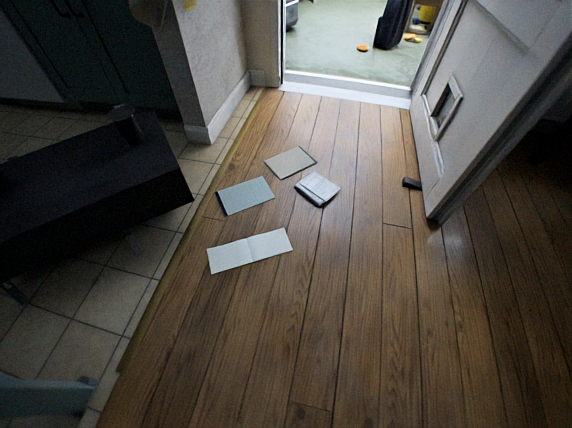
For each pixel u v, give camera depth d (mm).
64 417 600
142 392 646
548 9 493
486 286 838
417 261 894
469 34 886
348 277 856
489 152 692
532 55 532
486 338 738
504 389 655
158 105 1219
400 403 643
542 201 1078
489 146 679
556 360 695
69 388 557
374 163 1191
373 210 1026
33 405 468
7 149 1235
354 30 2315
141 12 757
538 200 1081
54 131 1324
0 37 1032
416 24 2504
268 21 1292
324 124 1367
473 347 724
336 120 1393
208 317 771
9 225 631
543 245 939
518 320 769
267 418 622
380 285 840
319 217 1001
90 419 602
